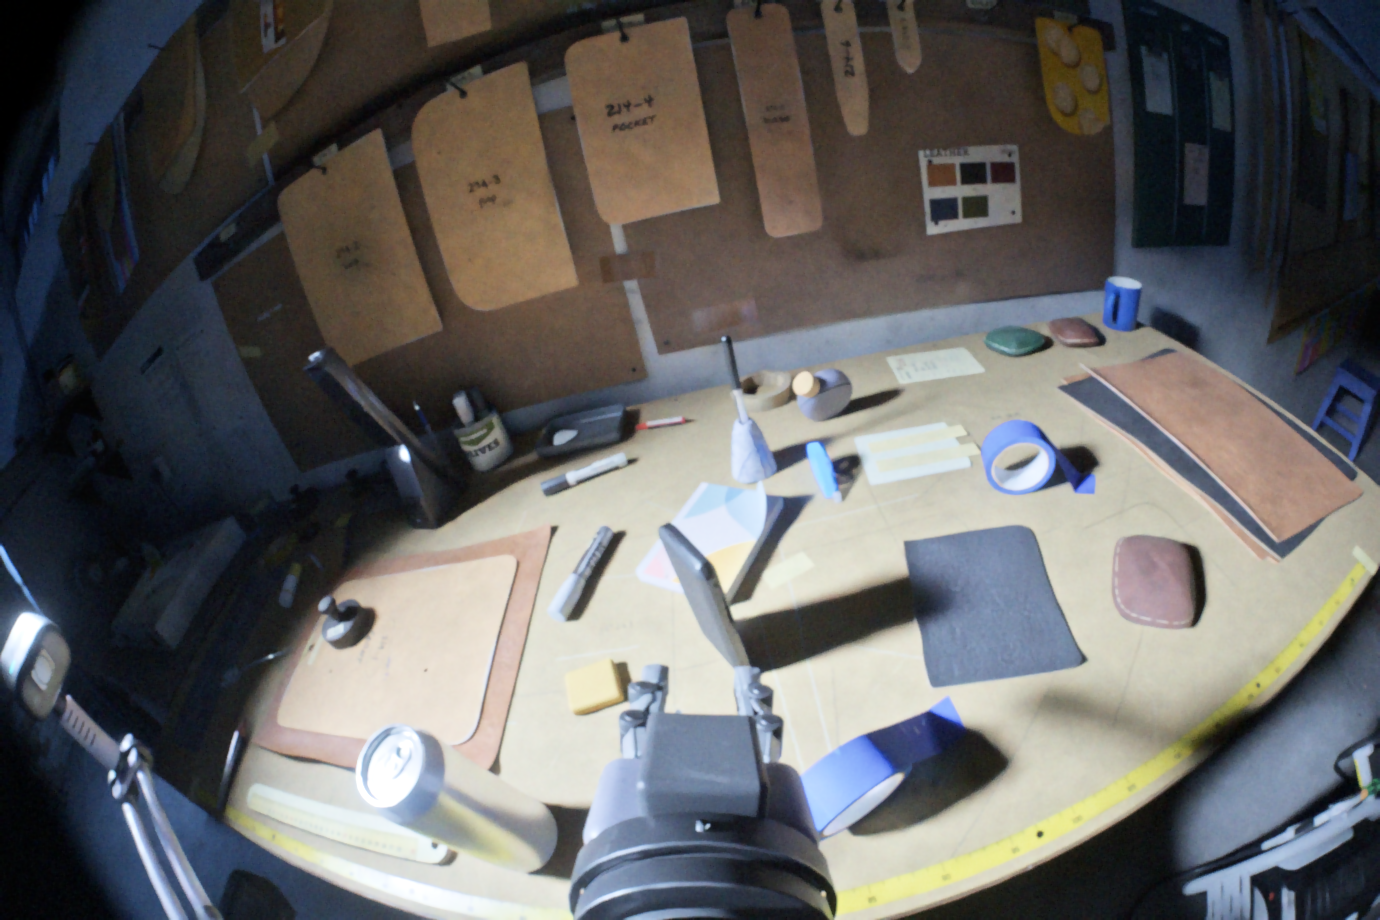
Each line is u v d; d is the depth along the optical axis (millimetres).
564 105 575
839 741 306
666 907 66
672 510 572
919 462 562
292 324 635
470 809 186
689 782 90
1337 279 913
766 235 728
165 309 502
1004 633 348
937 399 678
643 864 73
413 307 638
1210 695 231
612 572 498
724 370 851
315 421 748
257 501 611
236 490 787
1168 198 737
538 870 230
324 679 373
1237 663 239
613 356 799
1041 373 689
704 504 543
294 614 476
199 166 392
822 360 867
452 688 373
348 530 626
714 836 80
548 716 352
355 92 462
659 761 97
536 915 197
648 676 203
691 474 629
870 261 774
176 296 503
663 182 616
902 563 442
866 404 701
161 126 258
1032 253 795
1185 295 892
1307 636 214
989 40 572
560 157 613
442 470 639
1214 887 317
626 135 571
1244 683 221
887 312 828
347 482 812
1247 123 629
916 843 228
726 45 559
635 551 521
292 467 794
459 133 518
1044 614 351
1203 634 276
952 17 520
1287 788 441
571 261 654
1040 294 850
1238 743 633
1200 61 546
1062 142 678
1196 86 583
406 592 497
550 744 327
